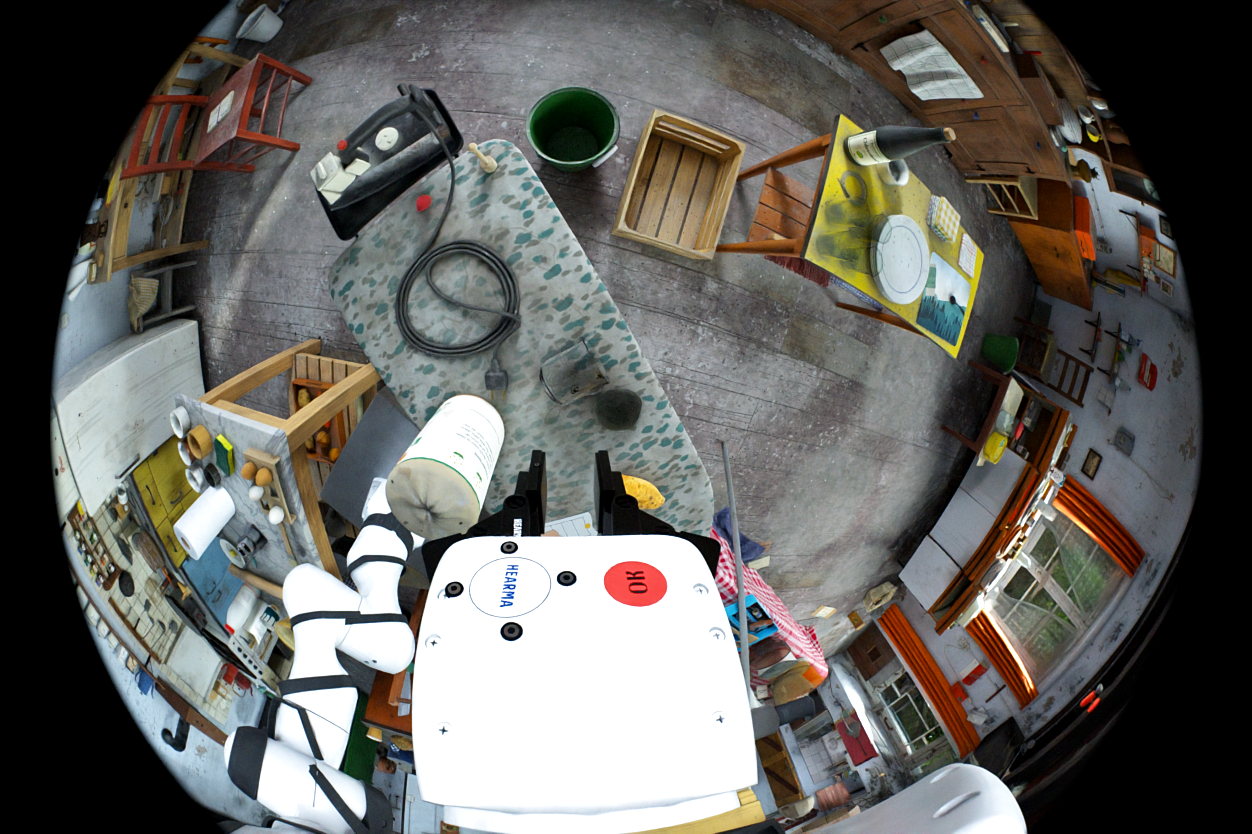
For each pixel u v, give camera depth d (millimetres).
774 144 1116
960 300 775
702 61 921
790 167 1166
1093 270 767
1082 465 1102
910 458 2039
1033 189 782
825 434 1791
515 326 505
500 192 426
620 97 982
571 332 535
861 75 920
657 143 1079
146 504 491
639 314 1383
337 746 206
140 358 428
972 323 1637
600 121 923
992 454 1507
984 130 667
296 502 631
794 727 3399
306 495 739
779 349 1531
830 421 1758
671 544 126
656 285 1341
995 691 1210
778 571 2272
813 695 3808
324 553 836
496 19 711
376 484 655
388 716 1385
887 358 1644
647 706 66
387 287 452
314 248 1005
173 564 630
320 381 1061
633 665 77
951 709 1529
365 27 533
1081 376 1156
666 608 97
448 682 66
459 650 75
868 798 1686
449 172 396
